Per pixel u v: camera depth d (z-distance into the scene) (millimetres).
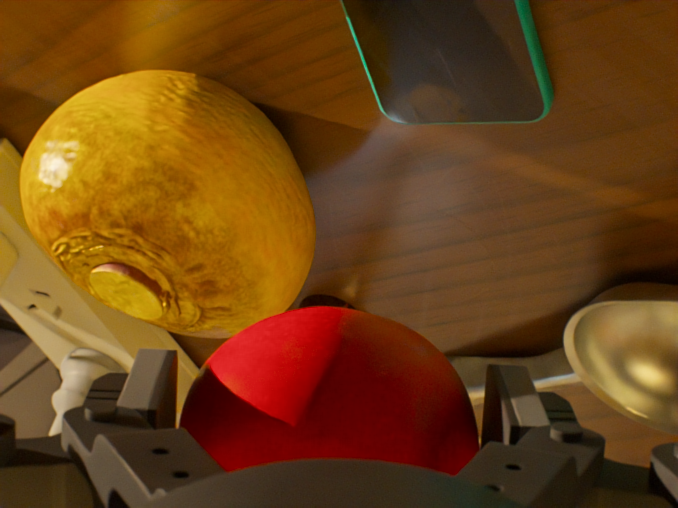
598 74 620
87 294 796
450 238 715
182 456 213
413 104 653
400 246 731
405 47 632
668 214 659
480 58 623
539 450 222
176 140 629
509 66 621
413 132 677
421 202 706
